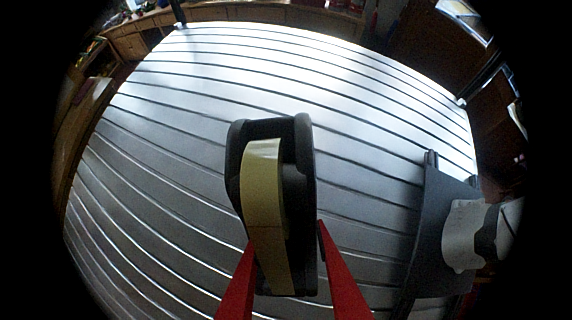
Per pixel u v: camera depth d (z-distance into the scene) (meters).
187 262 0.274
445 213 0.282
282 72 0.441
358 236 0.304
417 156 0.368
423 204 0.291
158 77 0.444
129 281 0.237
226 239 0.297
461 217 0.237
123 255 0.258
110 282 0.219
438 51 1.043
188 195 0.322
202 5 0.904
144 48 1.433
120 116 0.391
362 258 0.289
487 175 1.269
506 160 0.959
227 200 0.322
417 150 0.374
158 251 0.274
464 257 0.195
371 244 0.298
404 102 0.427
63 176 0.281
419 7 0.789
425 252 0.254
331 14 0.818
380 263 0.283
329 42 0.507
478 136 1.072
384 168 0.354
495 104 0.811
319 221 0.124
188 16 1.023
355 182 0.342
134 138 0.364
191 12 0.983
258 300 0.257
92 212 0.280
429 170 0.317
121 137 0.364
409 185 0.354
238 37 0.509
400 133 0.388
